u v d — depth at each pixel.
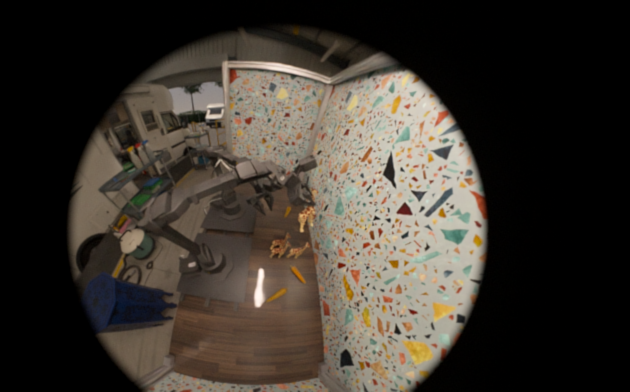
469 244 0.067
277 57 1.965
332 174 0.553
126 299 0.381
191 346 0.326
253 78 0.436
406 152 0.174
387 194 0.248
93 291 0.253
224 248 0.613
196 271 0.483
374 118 0.243
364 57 1.144
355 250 0.369
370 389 0.133
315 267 0.668
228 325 0.422
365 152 0.316
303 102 0.571
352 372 0.215
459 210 0.083
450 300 0.079
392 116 0.180
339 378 0.247
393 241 0.227
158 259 1.084
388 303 0.206
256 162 0.247
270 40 1.431
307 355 0.381
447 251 0.102
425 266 0.140
